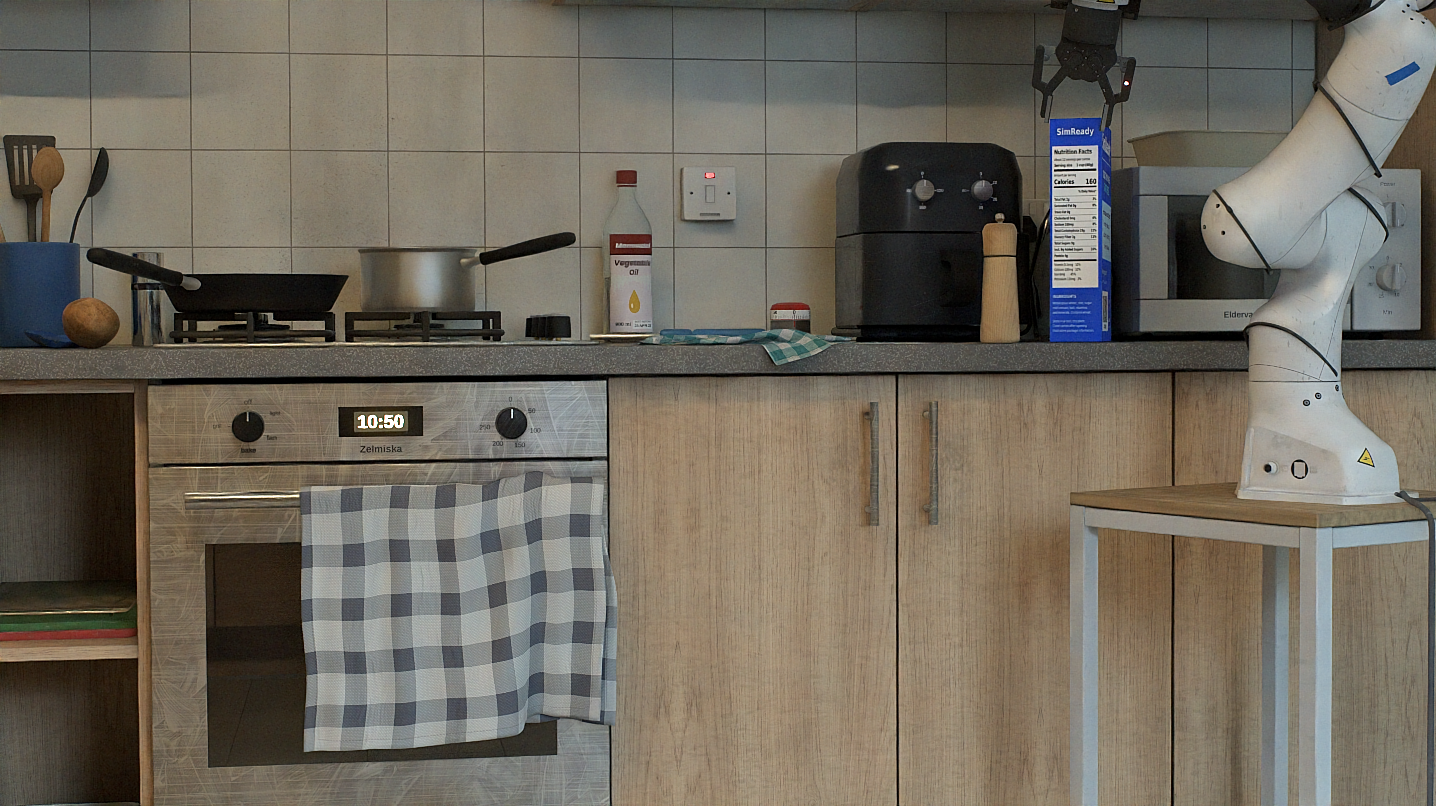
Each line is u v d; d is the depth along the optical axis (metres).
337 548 2.734
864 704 2.946
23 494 3.260
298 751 2.798
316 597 2.738
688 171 3.431
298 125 3.362
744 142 3.480
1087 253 2.958
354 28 3.372
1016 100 3.553
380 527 2.747
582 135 3.436
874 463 2.894
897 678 2.959
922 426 2.948
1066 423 2.982
